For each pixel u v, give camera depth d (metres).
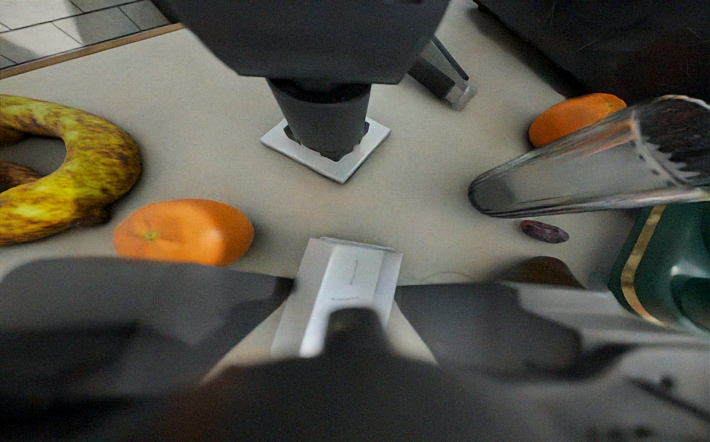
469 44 0.208
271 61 0.052
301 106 0.089
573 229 0.171
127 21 0.866
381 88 0.179
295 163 0.151
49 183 0.102
